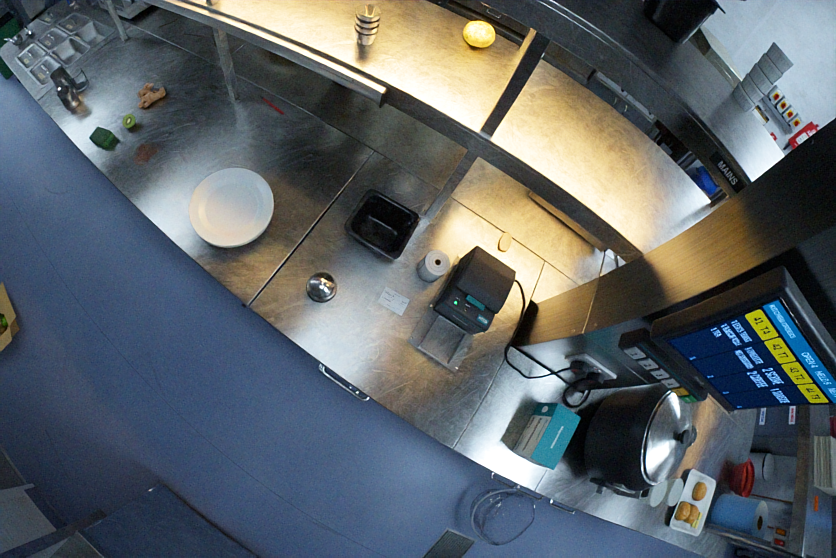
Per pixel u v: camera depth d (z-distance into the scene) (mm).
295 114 1240
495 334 856
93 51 1516
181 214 1057
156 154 1172
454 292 817
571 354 651
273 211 1057
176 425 1484
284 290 941
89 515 1078
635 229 538
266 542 1179
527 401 753
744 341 157
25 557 512
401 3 889
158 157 1165
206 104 1278
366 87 742
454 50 784
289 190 1090
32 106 2629
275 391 1580
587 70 1788
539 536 1018
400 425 1475
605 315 520
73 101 1285
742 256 197
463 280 809
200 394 1568
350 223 924
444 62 759
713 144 268
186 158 1159
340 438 1458
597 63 374
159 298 1811
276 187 1096
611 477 466
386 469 1367
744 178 231
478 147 682
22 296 1786
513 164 645
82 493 1230
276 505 1289
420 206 1055
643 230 535
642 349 368
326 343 870
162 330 1725
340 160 1141
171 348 1680
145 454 1395
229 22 868
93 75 1416
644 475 368
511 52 793
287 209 1059
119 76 1395
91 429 1434
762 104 922
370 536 1183
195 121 1239
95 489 1257
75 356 1630
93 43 1712
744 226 208
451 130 701
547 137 651
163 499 1099
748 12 693
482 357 828
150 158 1165
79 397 1517
